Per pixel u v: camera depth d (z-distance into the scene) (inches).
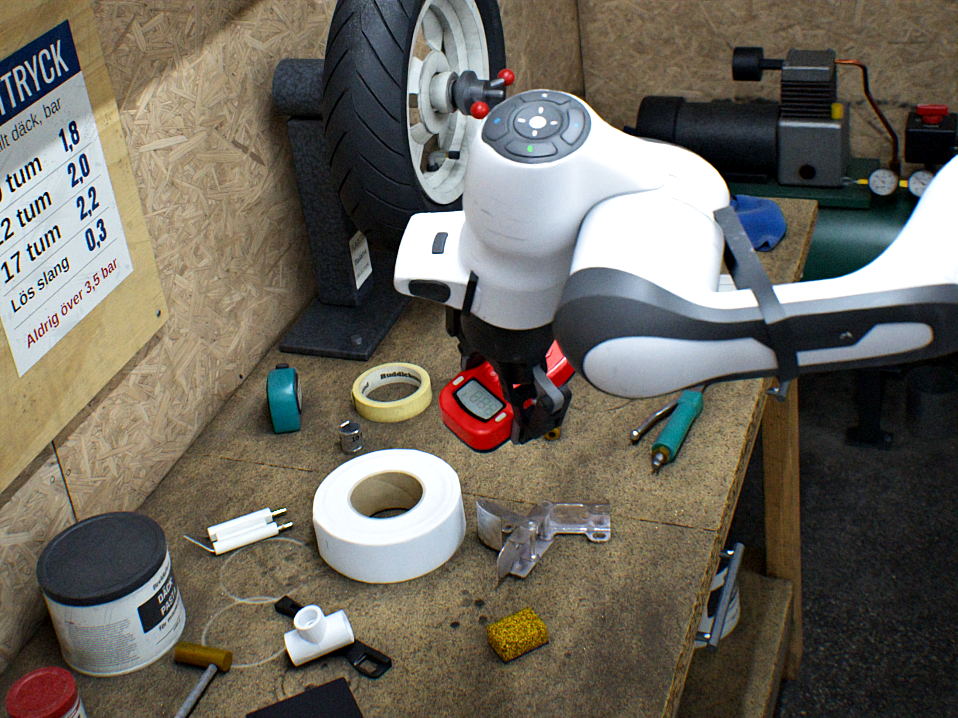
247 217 71.75
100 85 58.63
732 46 118.94
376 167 62.61
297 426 67.18
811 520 107.43
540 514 57.04
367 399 67.40
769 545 89.37
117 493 62.51
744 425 63.30
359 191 63.46
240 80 70.36
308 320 75.42
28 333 55.17
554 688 51.16
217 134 68.62
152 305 63.08
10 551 55.95
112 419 61.84
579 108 36.40
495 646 52.74
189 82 66.06
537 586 55.93
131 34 61.56
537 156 35.43
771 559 89.83
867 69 115.54
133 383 63.17
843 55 115.74
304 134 71.70
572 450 63.34
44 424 56.45
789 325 33.20
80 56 57.28
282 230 75.27
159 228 64.41
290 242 76.18
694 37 119.83
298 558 59.32
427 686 52.05
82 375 58.59
